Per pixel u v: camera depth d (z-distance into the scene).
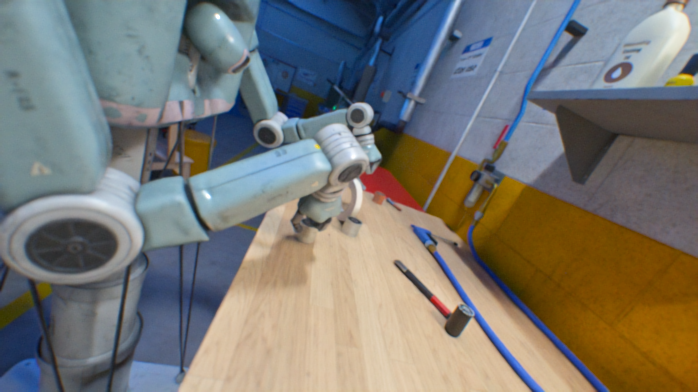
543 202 0.789
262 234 0.540
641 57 0.539
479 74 1.374
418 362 0.393
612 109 0.527
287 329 0.356
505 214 0.908
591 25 0.837
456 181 1.248
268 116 0.773
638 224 0.563
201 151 2.513
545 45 0.997
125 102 0.278
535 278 0.735
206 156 2.581
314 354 0.337
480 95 1.300
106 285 0.504
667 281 0.495
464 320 0.464
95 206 0.228
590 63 0.796
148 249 0.277
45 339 0.399
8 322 0.984
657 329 0.487
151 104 0.303
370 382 0.332
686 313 0.461
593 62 0.787
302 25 8.467
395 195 1.352
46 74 0.186
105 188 0.250
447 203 1.258
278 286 0.423
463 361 0.433
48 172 0.208
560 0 1.002
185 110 0.409
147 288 1.331
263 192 0.311
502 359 0.477
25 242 0.214
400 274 0.614
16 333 0.964
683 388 0.438
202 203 0.287
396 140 2.310
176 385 0.807
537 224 0.783
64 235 0.224
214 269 1.624
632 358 0.505
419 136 1.853
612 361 0.530
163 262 1.519
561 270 0.678
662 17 0.530
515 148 0.966
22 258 0.217
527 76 1.033
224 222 0.315
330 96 8.567
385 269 0.607
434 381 0.373
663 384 0.459
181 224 0.281
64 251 0.227
